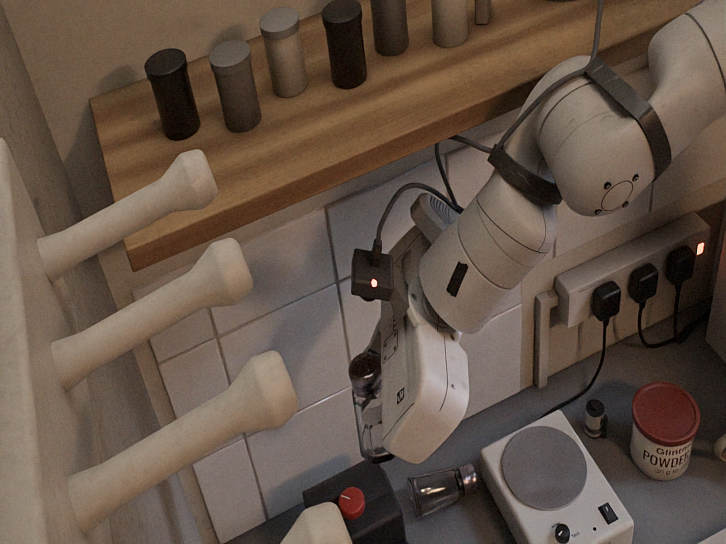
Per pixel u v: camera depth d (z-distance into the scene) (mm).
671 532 1075
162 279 887
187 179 374
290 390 291
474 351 1152
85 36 733
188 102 686
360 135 670
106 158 696
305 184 651
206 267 333
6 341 287
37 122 684
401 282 738
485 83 693
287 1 790
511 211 658
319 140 673
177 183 375
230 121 691
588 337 1249
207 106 727
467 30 741
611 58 712
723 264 1167
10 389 272
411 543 1109
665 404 1106
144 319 331
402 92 701
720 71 594
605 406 1208
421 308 741
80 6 718
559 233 1099
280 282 952
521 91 691
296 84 714
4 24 669
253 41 788
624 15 730
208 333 947
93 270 764
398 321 746
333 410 1098
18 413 265
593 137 601
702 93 597
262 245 915
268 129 693
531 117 650
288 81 710
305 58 757
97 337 329
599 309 1133
